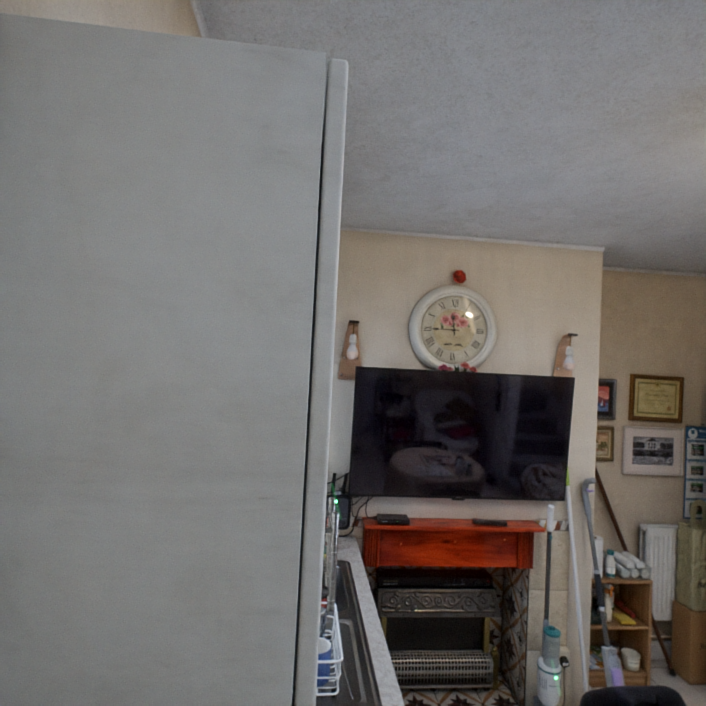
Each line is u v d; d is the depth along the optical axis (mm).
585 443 2761
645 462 3260
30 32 391
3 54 389
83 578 386
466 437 2578
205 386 399
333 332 413
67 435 387
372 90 1326
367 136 1590
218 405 400
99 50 396
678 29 1048
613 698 1636
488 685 2806
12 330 385
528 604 2702
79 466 388
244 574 399
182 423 397
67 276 390
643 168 1733
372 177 1930
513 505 2710
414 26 1072
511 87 1281
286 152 410
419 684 2730
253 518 401
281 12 1051
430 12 1029
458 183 1949
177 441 396
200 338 399
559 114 1402
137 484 392
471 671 2797
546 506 2729
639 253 2894
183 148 401
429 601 2790
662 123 1427
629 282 3290
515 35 1086
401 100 1368
